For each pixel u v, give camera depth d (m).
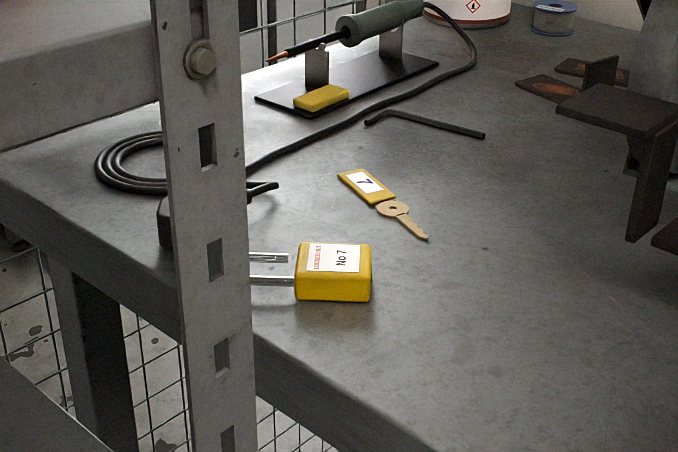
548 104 0.771
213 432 0.388
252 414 0.405
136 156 0.664
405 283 0.516
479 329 0.477
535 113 0.752
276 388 0.473
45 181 0.625
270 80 0.813
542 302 0.501
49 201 0.599
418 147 0.687
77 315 0.719
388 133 0.710
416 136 0.706
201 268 0.345
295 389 0.460
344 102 0.758
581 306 0.498
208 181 0.331
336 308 0.493
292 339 0.467
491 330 0.477
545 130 0.720
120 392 0.783
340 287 0.491
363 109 0.739
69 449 0.531
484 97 0.784
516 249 0.553
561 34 0.946
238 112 0.331
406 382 0.437
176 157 0.315
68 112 0.281
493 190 0.624
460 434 0.405
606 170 0.654
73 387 0.782
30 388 0.579
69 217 0.580
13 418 0.554
